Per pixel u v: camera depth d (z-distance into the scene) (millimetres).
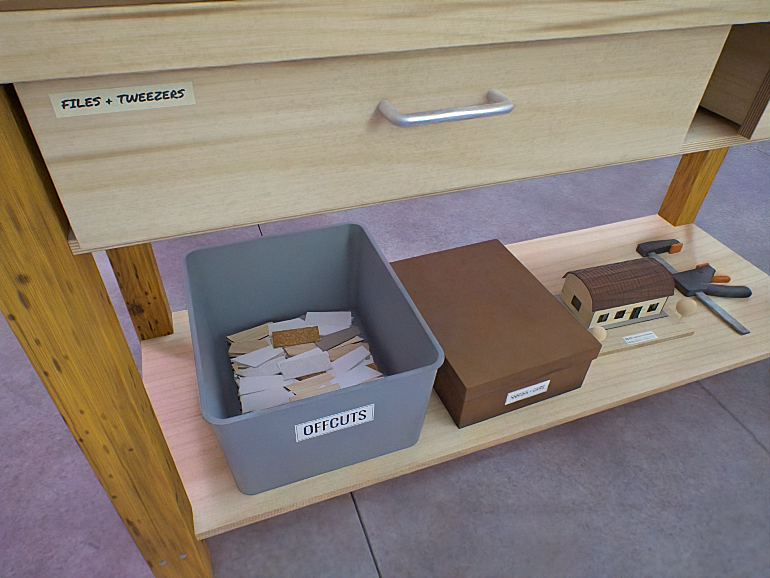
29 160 388
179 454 904
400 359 965
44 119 357
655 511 1030
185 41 339
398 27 380
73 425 558
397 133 455
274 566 932
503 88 464
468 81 448
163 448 688
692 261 1373
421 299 1043
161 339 1107
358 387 745
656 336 1137
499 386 911
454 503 1031
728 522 1017
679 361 1102
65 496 1019
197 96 381
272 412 710
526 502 1037
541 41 449
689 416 1206
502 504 1032
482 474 1080
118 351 543
